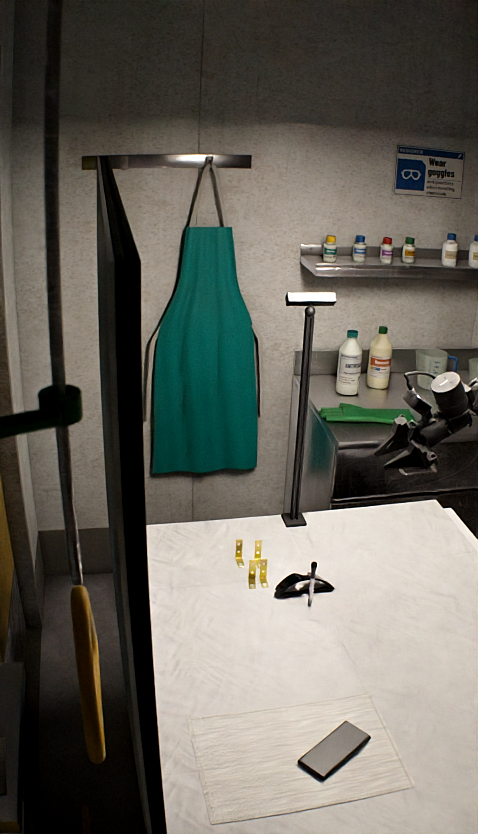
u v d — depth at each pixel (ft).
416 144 8.297
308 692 4.688
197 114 7.673
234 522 6.630
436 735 4.305
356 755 4.155
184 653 5.002
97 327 8.519
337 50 7.622
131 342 1.833
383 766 4.066
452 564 6.106
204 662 4.928
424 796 3.837
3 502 7.849
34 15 6.782
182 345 8.689
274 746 4.220
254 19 7.295
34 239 7.908
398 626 5.346
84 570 9.932
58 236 1.206
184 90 7.522
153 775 2.576
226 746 4.205
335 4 7.364
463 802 3.774
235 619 5.381
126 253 1.872
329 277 8.836
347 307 9.054
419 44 7.739
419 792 3.868
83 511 9.538
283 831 3.614
